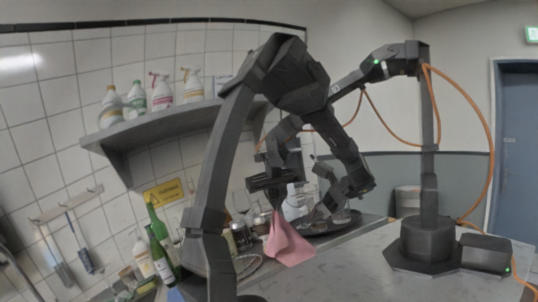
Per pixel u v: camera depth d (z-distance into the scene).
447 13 0.971
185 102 0.380
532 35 0.717
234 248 0.585
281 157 0.384
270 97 0.209
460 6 0.863
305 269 0.441
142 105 0.247
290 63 0.149
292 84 0.190
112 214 0.323
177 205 0.591
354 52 0.979
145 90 0.250
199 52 0.348
